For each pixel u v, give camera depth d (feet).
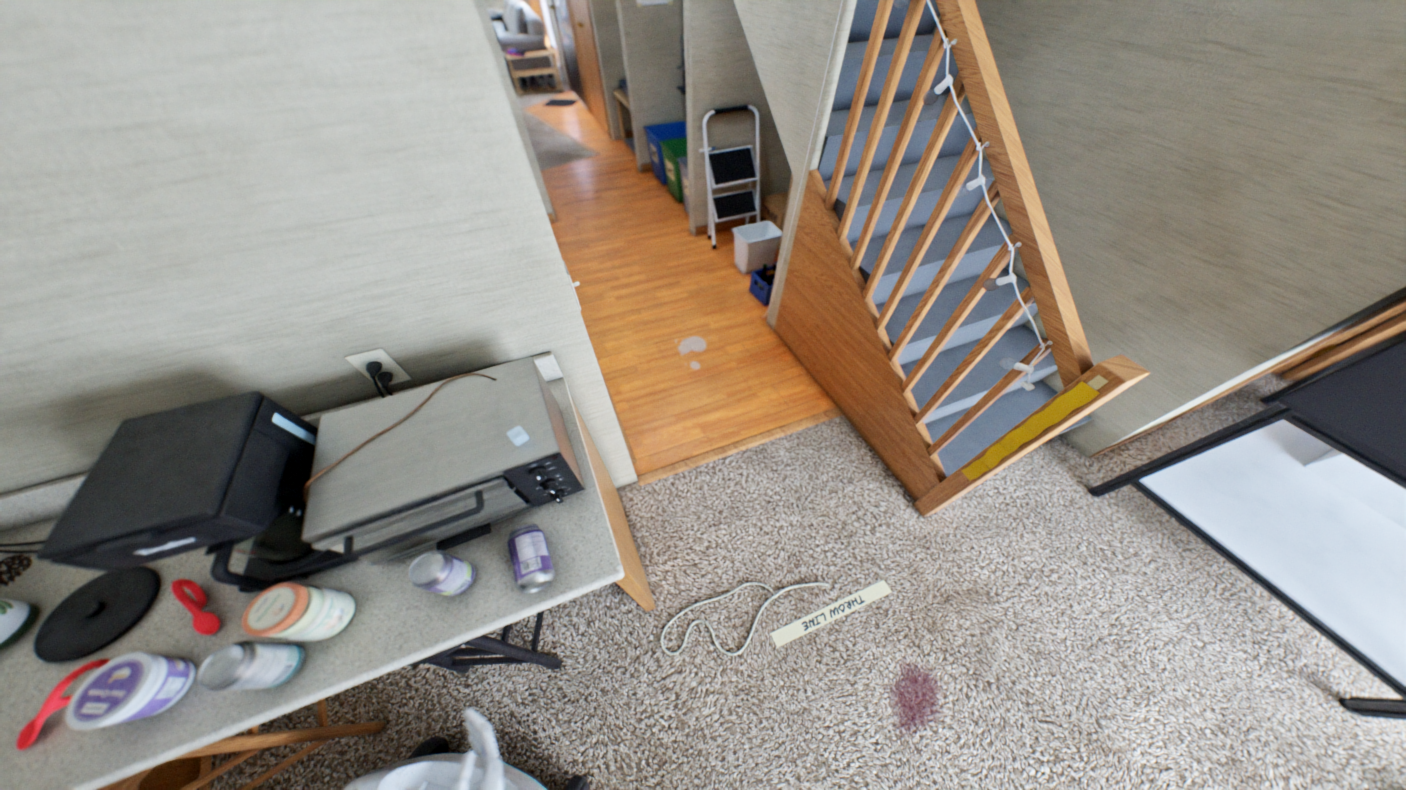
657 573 5.255
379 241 2.274
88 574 2.576
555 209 11.665
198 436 2.045
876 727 4.248
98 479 1.895
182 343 2.311
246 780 4.039
